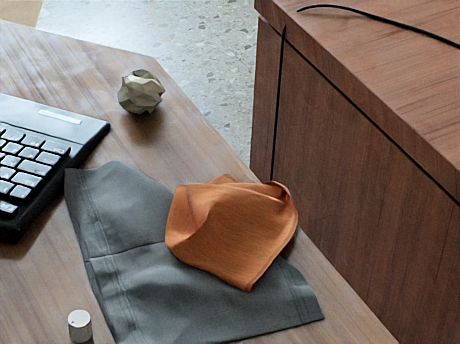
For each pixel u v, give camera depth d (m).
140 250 0.886
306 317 0.833
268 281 0.854
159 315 0.831
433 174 0.982
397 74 1.060
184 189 0.941
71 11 2.528
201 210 0.893
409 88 1.041
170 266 0.872
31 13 2.514
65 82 1.086
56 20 2.494
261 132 1.323
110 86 1.082
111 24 2.486
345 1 1.172
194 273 0.861
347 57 1.082
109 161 0.986
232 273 0.856
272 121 1.282
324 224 1.240
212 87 2.291
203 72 2.336
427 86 1.044
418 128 0.989
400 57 1.085
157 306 0.838
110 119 1.037
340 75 1.084
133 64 1.115
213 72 2.337
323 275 0.874
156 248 0.889
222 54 2.395
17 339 0.812
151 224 0.907
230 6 2.564
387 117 1.025
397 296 1.131
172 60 2.371
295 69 1.181
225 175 0.963
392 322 1.161
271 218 0.906
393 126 1.020
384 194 1.086
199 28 2.481
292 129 1.238
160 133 1.021
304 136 1.214
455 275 1.010
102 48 1.138
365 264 1.176
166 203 0.925
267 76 1.254
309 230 1.284
